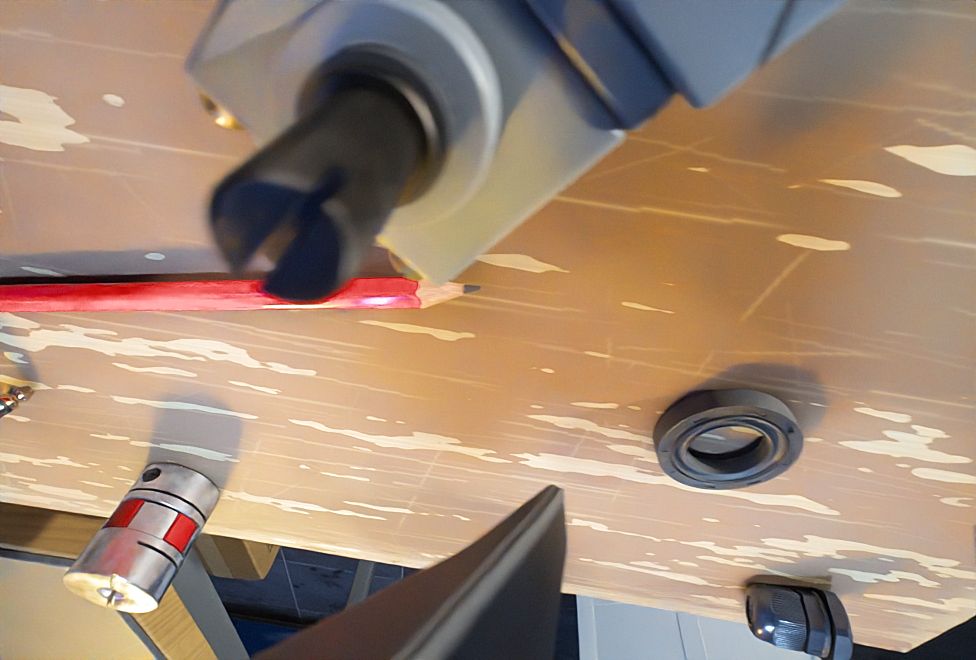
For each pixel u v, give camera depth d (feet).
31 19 0.304
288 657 0.166
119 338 0.474
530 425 0.487
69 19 0.302
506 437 0.503
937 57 0.267
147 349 0.480
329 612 7.641
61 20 0.302
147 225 0.389
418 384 0.469
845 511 0.517
